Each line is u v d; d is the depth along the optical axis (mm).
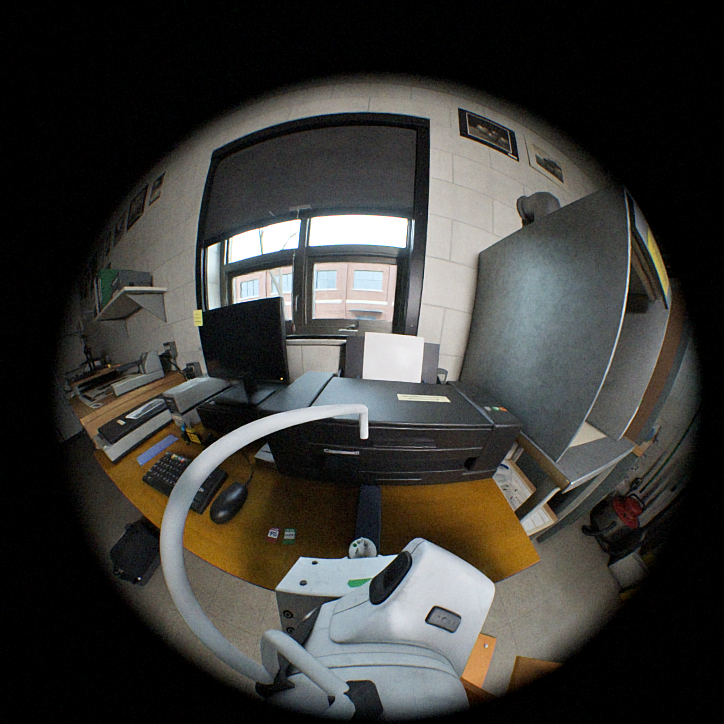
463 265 485
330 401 320
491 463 327
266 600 338
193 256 376
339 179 334
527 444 298
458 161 245
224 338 408
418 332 616
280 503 275
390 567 61
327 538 228
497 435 286
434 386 452
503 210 339
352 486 346
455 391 429
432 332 614
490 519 256
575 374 189
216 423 413
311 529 239
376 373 531
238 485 266
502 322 404
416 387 432
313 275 680
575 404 189
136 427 237
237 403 434
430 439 283
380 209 409
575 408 189
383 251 611
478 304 521
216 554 138
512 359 375
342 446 290
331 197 377
